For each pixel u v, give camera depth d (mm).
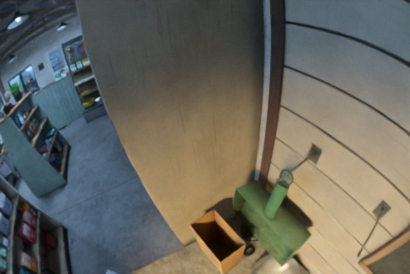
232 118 444
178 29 264
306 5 213
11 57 2398
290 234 355
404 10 68
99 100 3512
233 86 392
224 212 710
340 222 325
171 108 343
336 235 344
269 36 346
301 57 284
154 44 259
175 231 599
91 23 184
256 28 335
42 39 3897
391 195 188
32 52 3868
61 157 2428
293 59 303
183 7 243
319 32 224
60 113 3277
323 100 283
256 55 377
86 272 1186
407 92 126
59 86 2968
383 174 202
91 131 3210
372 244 232
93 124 3422
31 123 1902
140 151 355
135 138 334
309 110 324
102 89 252
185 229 626
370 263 219
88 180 2197
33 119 1995
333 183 325
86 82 3314
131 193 2007
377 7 107
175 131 376
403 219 157
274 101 398
